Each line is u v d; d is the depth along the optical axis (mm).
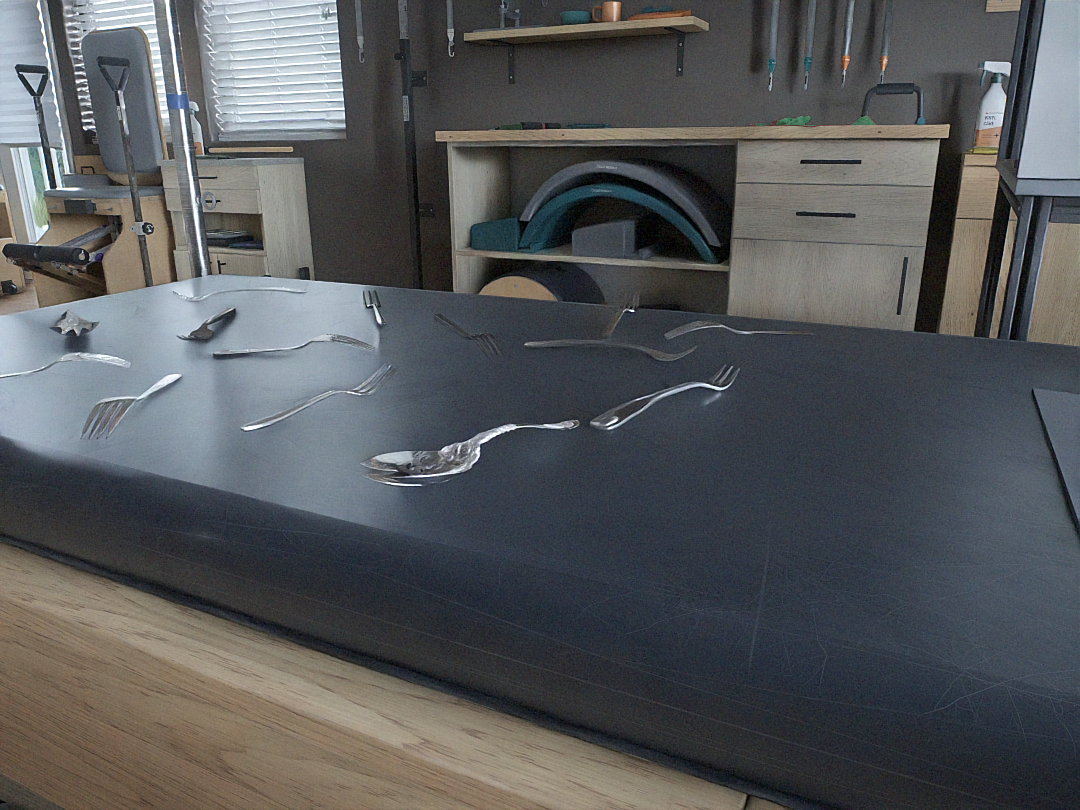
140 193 3765
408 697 393
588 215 3193
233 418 594
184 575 461
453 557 395
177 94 1218
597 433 557
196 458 520
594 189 2707
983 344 784
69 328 874
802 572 376
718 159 2908
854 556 390
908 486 467
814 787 315
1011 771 279
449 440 547
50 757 540
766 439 542
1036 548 394
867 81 2644
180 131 1235
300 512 443
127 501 475
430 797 372
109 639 445
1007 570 375
